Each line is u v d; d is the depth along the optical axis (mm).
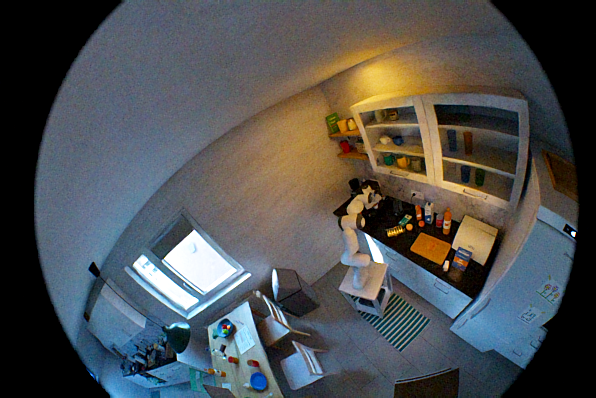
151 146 356
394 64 840
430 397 401
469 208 988
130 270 1252
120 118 130
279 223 1993
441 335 1039
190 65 175
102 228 380
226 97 487
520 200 393
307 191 2037
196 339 1876
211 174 1492
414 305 1527
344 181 2246
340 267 2577
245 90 544
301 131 1779
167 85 177
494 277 489
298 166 1891
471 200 937
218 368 1136
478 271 753
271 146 1687
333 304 2111
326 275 2579
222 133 1324
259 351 1252
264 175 1748
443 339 987
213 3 69
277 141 1698
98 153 125
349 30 316
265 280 2145
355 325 1718
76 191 95
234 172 1595
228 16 109
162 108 234
